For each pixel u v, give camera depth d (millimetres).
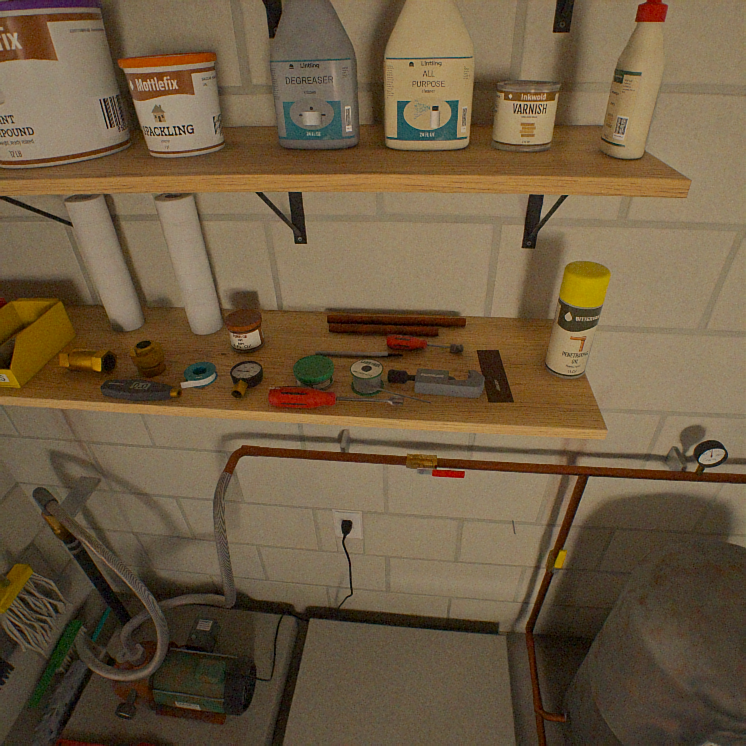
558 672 1529
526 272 868
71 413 1221
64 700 1431
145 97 556
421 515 1311
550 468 1050
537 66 679
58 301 868
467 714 1358
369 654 1502
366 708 1378
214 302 884
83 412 1214
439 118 557
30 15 505
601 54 661
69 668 1509
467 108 557
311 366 761
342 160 555
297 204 838
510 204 801
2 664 1315
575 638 1615
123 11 690
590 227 808
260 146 635
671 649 861
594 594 1450
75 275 974
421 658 1488
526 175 486
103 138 615
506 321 914
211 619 1479
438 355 828
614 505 1205
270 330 908
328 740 1314
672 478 1023
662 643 876
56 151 584
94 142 607
